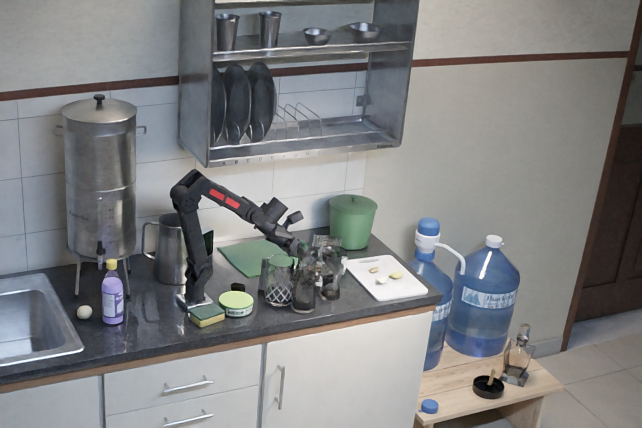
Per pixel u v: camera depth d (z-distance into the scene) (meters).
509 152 3.914
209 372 3.109
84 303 3.133
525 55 3.694
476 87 3.678
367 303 3.238
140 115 3.171
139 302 3.158
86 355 2.881
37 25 2.884
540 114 3.878
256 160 3.126
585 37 3.768
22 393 2.857
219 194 2.983
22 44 2.896
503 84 3.723
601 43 3.817
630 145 4.448
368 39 3.149
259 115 3.219
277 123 3.325
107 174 2.919
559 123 3.945
